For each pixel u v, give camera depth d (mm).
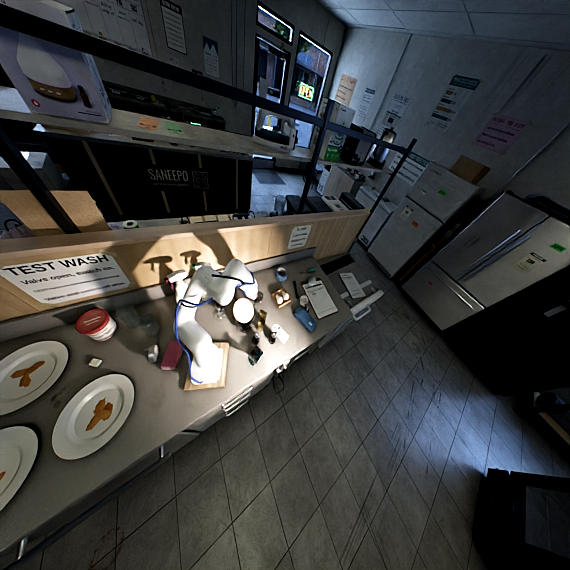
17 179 1583
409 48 2935
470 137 2536
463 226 2785
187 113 3112
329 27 3636
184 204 2552
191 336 573
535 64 1996
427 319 2908
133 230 691
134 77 2744
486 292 2205
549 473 1923
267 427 1442
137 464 726
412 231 2837
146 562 939
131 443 587
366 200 3593
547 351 1895
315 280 1336
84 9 2196
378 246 3411
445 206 2417
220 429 1350
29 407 570
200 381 703
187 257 863
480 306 2278
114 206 2126
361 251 3719
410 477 1523
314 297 1240
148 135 571
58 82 435
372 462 1508
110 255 664
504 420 2173
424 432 1794
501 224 1991
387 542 1246
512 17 1754
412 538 1296
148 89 2897
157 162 2068
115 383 654
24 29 357
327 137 983
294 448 1411
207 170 2406
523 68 2066
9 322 616
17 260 533
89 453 538
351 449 1520
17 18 347
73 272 635
